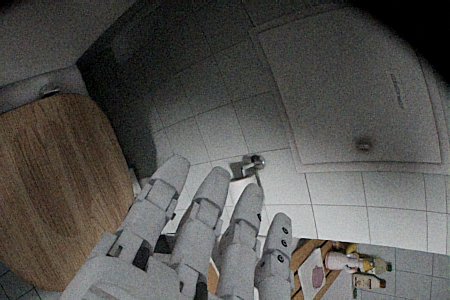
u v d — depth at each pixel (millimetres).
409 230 521
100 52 816
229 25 511
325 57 419
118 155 668
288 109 567
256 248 125
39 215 580
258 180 772
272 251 135
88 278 63
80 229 645
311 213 709
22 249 573
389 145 445
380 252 1236
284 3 385
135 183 1151
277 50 479
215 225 119
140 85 842
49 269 619
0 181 511
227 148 780
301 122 565
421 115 351
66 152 584
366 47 341
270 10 419
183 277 91
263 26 459
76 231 640
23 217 559
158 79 778
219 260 1114
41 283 617
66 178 599
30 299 1023
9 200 532
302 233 765
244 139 721
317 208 687
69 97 555
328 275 1148
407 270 1158
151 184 116
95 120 609
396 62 318
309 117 543
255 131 682
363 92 415
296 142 608
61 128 562
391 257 1199
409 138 402
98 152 632
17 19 251
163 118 874
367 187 551
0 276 939
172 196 113
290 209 751
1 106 499
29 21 274
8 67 400
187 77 706
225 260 117
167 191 113
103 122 623
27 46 356
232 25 506
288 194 728
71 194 615
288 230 142
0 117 473
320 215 691
